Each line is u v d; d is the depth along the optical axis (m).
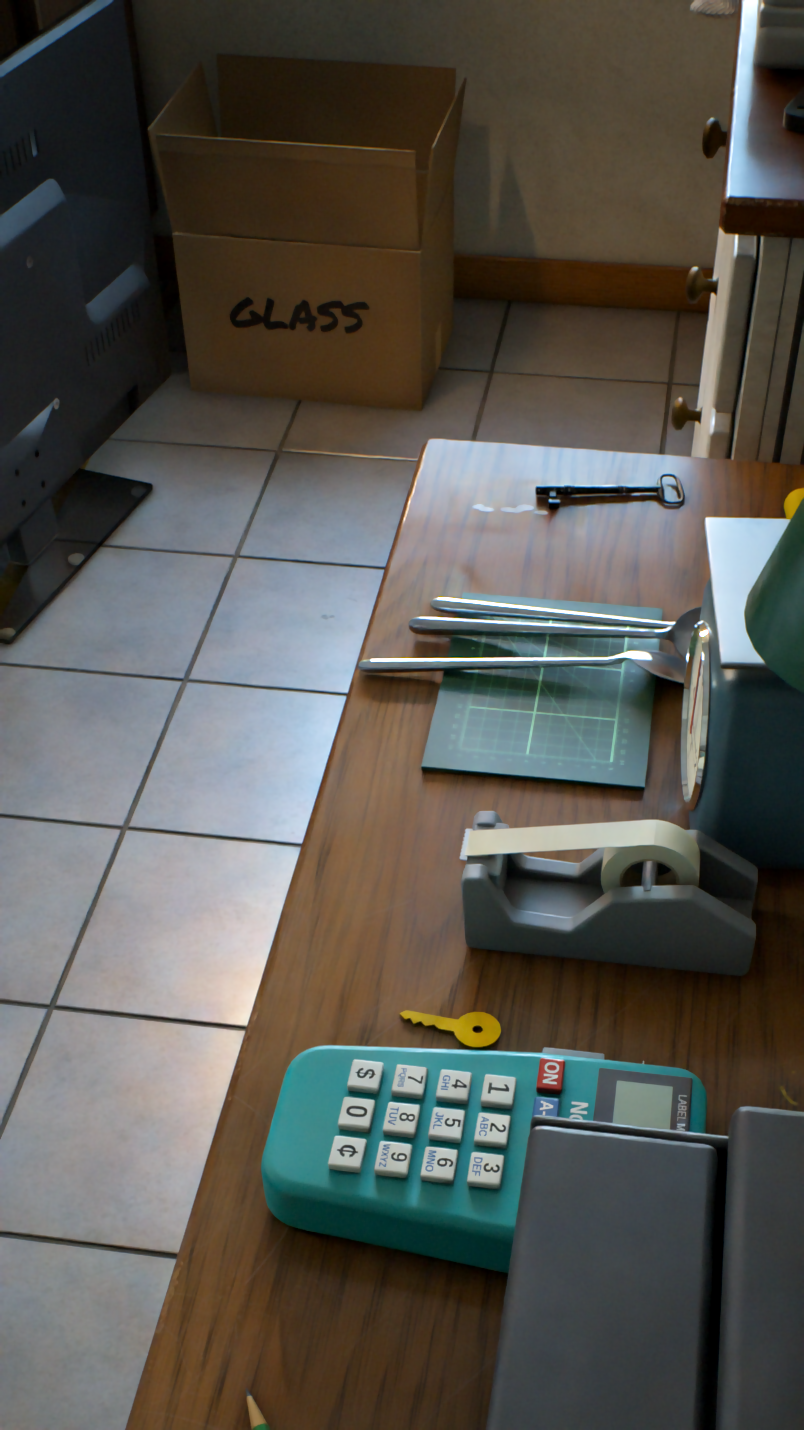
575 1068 0.765
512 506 1.144
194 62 2.747
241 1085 0.804
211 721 2.176
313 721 2.174
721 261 1.498
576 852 0.912
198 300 2.634
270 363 2.692
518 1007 0.836
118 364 2.474
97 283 2.400
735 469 1.173
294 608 2.342
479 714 0.987
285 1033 0.826
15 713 2.191
